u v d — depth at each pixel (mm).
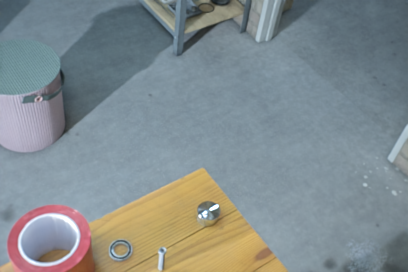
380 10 3017
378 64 2665
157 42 2593
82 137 2120
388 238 1945
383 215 2015
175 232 860
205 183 935
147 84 2377
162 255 774
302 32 2785
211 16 2555
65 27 2596
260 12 2576
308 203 2016
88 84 2335
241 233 872
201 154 2127
